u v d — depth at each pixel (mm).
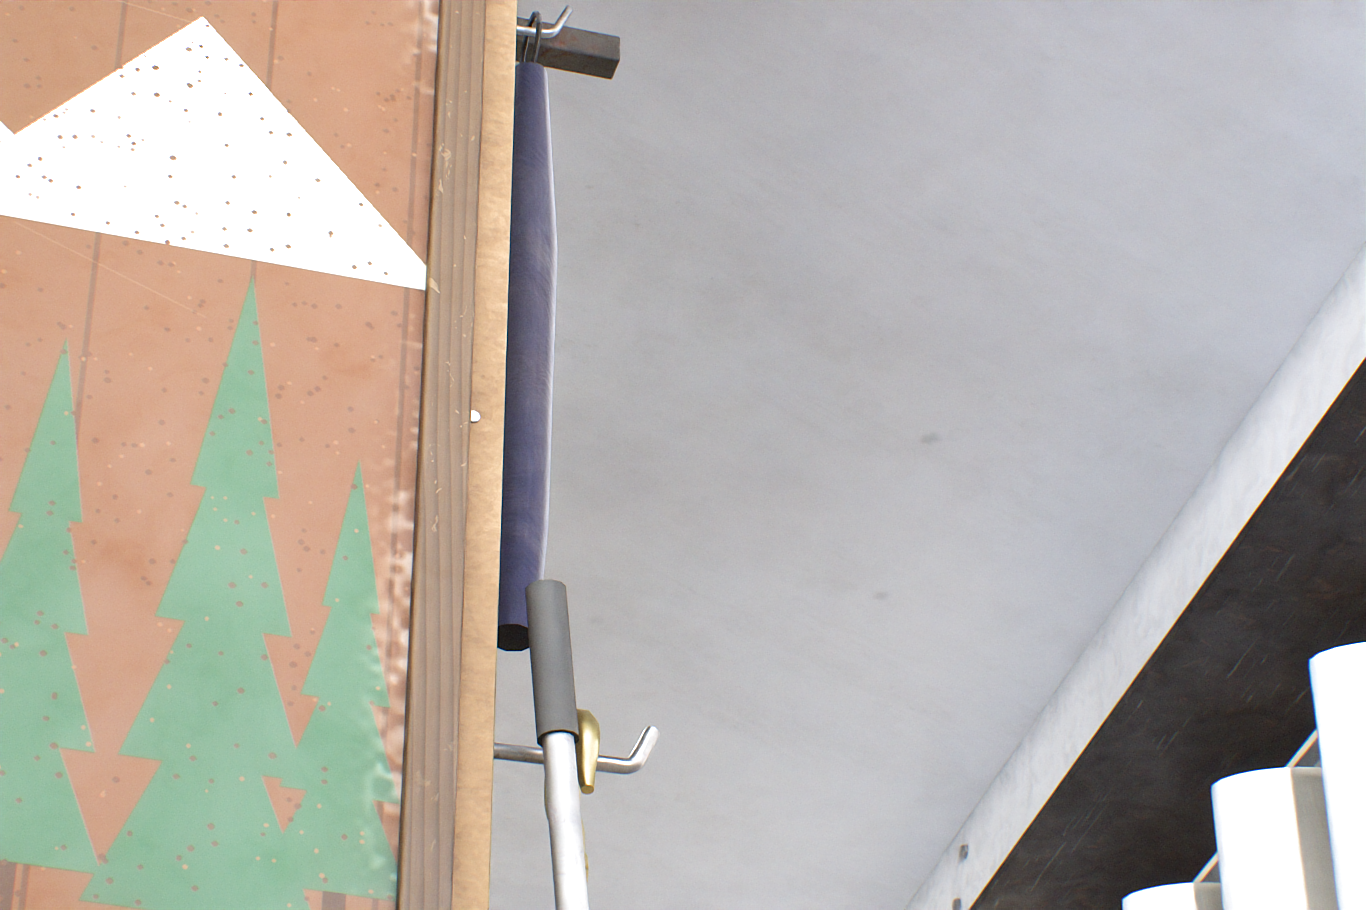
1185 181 3573
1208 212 3611
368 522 2216
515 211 2461
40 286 2247
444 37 2438
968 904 4467
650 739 2245
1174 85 3464
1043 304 3724
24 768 2058
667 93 3472
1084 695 4199
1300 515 3773
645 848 4581
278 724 2120
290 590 2173
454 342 2297
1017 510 4009
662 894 4673
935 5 3377
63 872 2028
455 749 2130
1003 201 3597
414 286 2327
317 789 2103
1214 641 3958
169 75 2369
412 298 2322
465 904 2098
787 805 4500
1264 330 3759
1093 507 4004
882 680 4278
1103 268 3679
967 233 3635
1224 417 3876
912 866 4618
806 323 3748
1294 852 3994
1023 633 4200
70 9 2377
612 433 3897
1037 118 3500
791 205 3601
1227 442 3907
